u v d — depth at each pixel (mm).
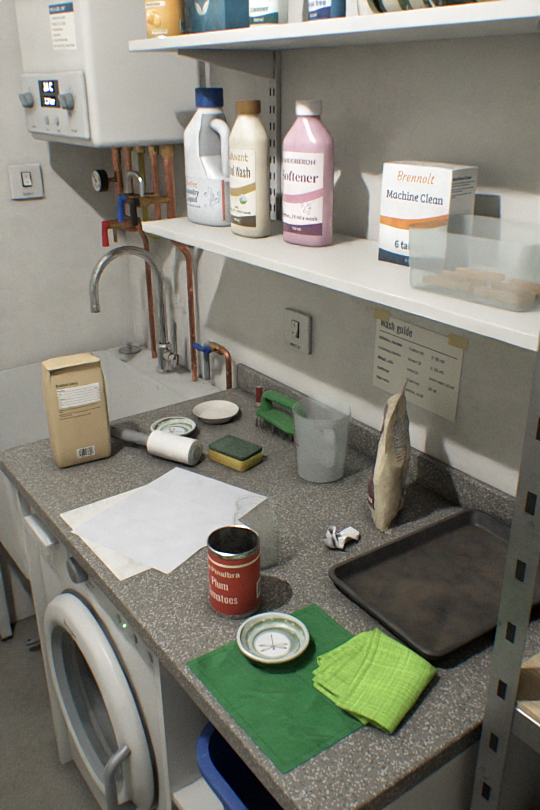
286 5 1229
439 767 855
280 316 1666
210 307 1908
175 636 1021
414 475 1404
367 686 909
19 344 2127
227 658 980
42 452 1538
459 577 1133
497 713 803
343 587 1075
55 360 1424
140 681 1282
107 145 1579
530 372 1156
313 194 1262
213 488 1391
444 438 1342
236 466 1453
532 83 1037
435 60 1160
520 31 970
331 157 1247
